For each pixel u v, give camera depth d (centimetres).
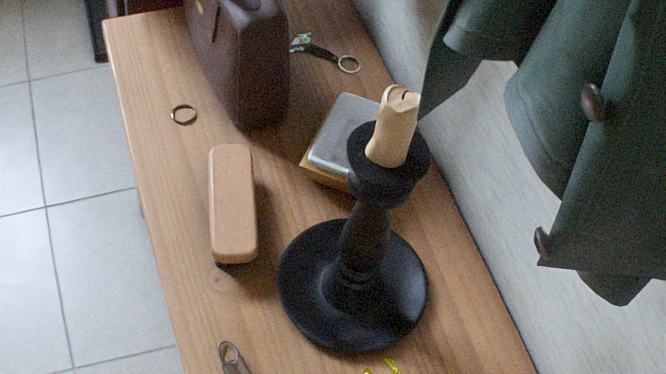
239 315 81.8
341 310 82.9
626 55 31.4
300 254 86.1
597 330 69.0
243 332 80.7
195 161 92.6
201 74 100.7
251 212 84.7
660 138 33.8
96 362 124.7
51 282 132.1
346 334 81.3
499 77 77.2
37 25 167.5
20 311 128.3
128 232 139.4
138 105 96.8
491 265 87.9
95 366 124.2
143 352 126.7
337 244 87.6
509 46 40.1
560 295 74.4
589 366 71.4
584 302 70.4
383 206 67.3
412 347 81.5
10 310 128.1
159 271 84.0
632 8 29.8
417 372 79.9
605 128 34.6
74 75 159.7
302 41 105.8
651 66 31.3
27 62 161.0
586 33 33.7
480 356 81.5
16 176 143.9
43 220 139.1
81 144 149.6
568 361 75.1
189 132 95.0
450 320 83.7
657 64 31.1
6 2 171.1
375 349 79.9
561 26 34.9
